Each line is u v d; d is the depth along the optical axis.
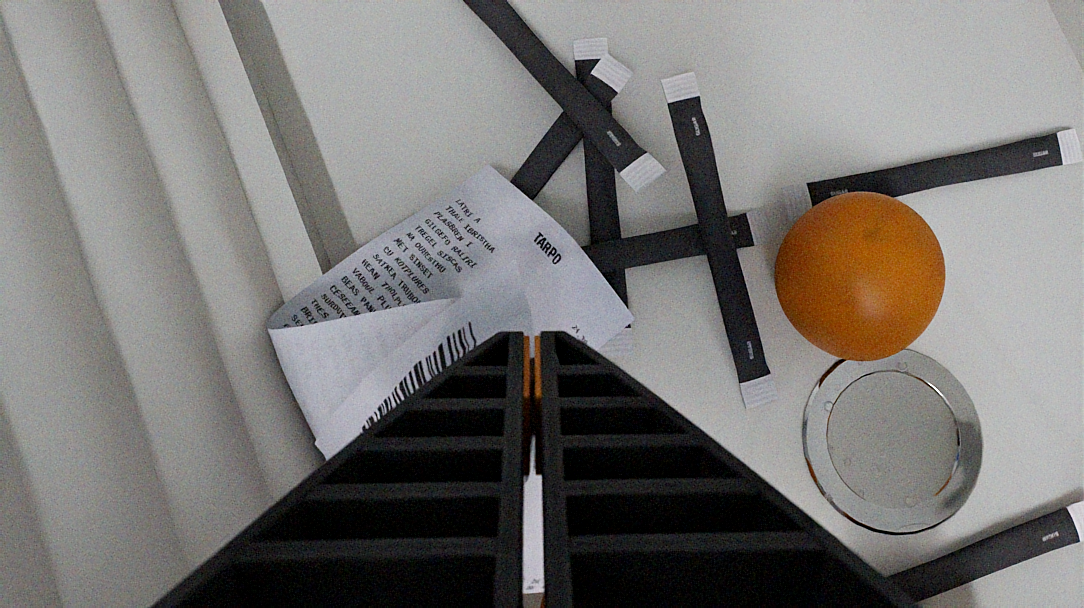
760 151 0.273
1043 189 0.279
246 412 0.198
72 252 0.178
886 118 0.279
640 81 0.273
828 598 0.093
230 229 0.212
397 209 0.259
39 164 0.180
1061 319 0.272
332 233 0.256
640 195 0.267
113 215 0.187
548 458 0.107
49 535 0.153
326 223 0.257
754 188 0.271
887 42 0.283
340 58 0.266
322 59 0.265
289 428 0.203
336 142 0.261
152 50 0.215
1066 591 0.258
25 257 0.167
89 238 0.183
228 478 0.184
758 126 0.274
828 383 0.261
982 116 0.282
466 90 0.267
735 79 0.276
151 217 0.195
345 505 0.100
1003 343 0.269
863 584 0.087
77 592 0.153
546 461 0.107
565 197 0.265
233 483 0.184
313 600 0.092
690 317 0.262
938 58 0.284
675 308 0.262
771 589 0.094
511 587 0.085
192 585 0.085
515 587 0.085
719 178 0.270
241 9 0.265
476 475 0.112
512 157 0.265
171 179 0.206
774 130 0.274
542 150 0.256
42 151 0.183
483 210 0.247
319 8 0.268
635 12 0.277
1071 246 0.277
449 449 0.110
